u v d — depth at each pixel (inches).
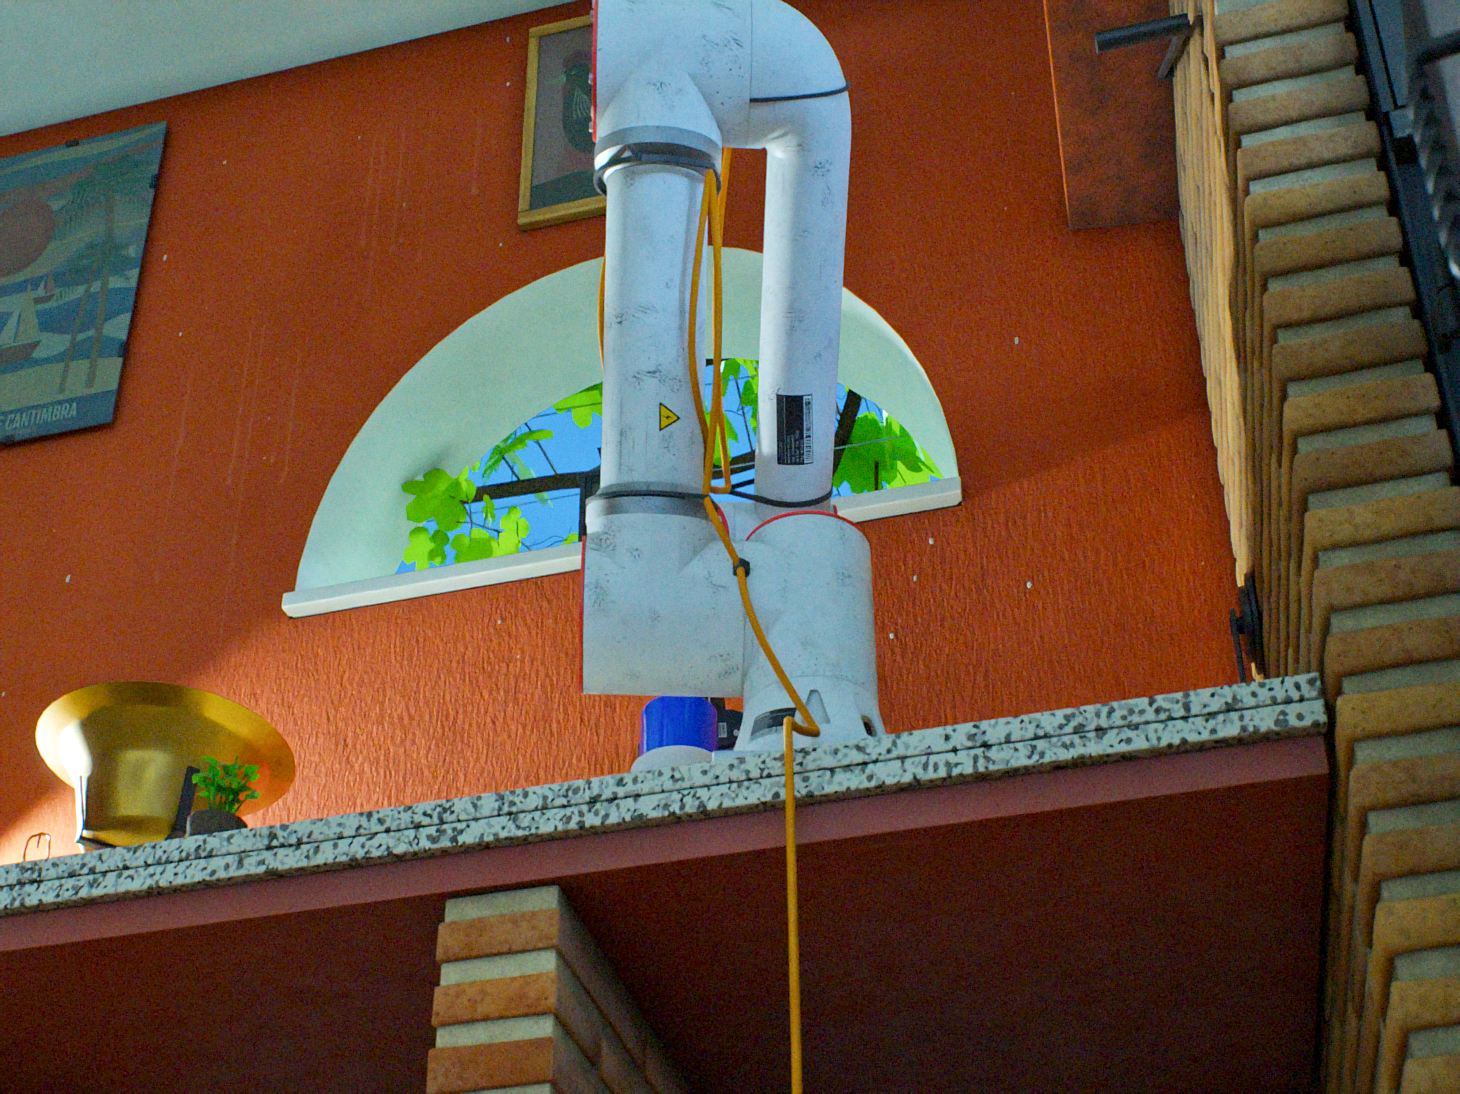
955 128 98.34
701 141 63.10
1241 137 60.41
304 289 105.14
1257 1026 65.47
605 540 61.23
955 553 86.11
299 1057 67.16
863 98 101.04
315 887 58.19
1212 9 64.06
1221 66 61.77
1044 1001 63.67
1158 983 62.56
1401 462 53.14
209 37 112.67
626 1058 61.48
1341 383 55.16
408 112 109.86
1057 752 53.43
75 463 103.32
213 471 100.39
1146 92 85.75
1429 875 47.72
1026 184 95.32
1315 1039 70.83
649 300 62.22
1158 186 90.24
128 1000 63.14
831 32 104.02
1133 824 53.84
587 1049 56.88
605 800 56.54
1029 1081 69.41
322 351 102.51
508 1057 54.01
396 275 103.80
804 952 60.48
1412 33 51.44
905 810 54.29
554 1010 54.37
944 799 54.14
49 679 96.48
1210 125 68.07
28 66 114.30
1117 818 53.55
